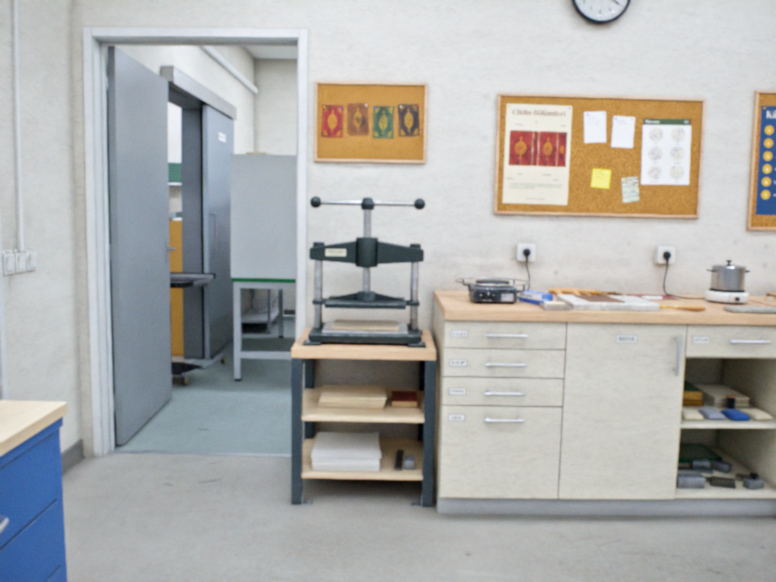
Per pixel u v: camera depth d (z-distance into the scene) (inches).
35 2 119.83
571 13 134.10
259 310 315.86
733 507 119.80
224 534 110.48
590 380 114.69
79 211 138.24
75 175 137.46
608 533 113.04
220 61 249.17
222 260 252.61
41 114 123.39
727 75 135.36
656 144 136.34
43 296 125.75
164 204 178.97
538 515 119.65
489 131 136.58
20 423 49.93
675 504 119.72
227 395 192.95
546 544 109.06
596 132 136.10
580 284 139.87
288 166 201.08
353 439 133.46
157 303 174.13
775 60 135.03
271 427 165.55
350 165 137.29
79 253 139.15
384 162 136.59
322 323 133.68
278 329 280.37
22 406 54.16
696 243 138.98
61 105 131.02
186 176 230.91
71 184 136.20
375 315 140.54
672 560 104.13
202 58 230.25
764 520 118.07
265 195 202.16
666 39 134.62
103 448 143.57
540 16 134.17
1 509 46.84
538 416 115.35
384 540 109.67
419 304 126.93
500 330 113.77
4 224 112.09
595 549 107.54
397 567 101.31
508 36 134.59
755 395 127.60
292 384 119.97
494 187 137.67
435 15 134.15
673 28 134.39
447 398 115.00
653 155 136.57
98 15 134.08
